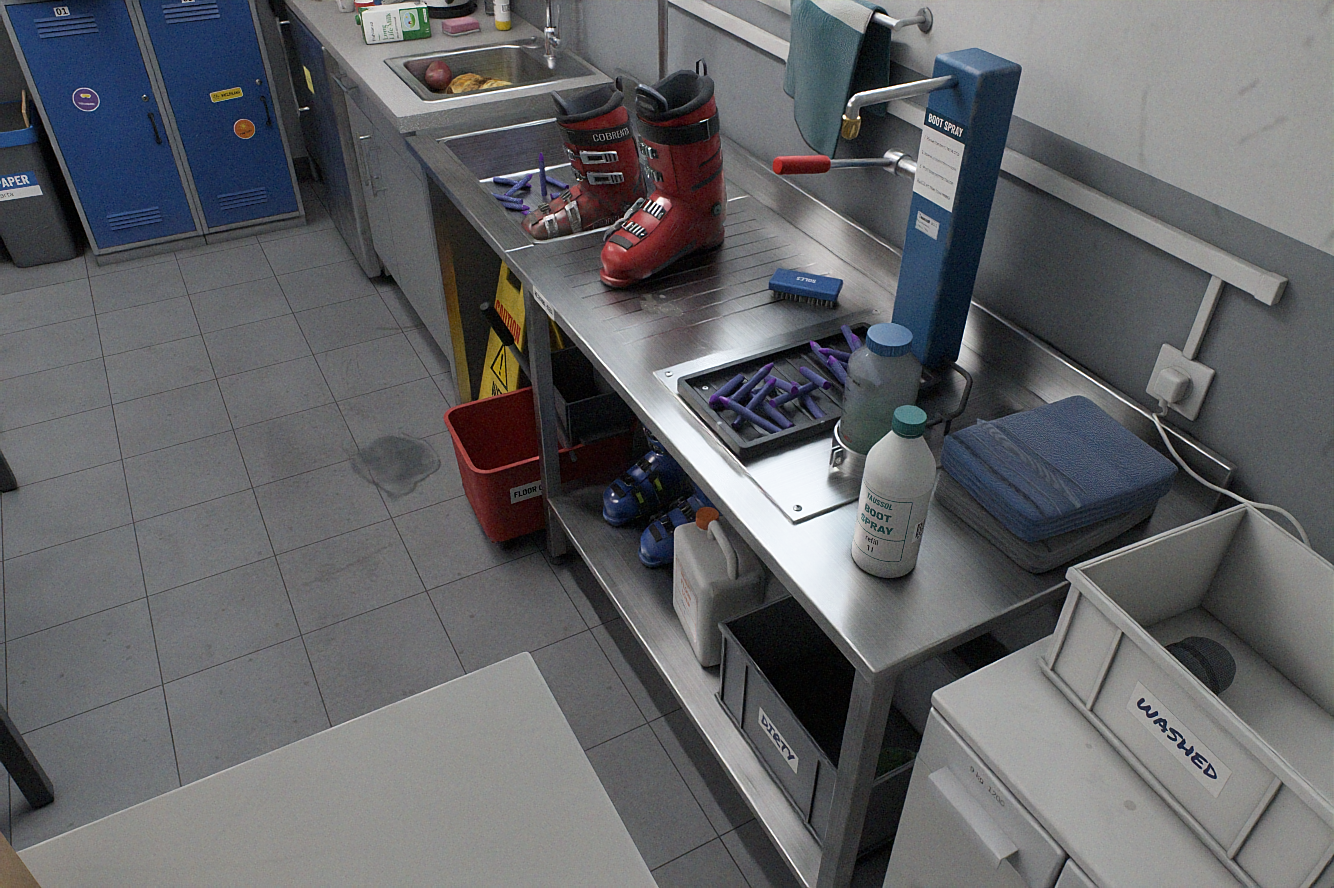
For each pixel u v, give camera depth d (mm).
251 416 3021
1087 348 1560
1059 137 1491
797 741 1658
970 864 1221
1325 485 1282
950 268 1560
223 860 266
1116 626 1066
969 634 1255
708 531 1937
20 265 3724
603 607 2423
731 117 2285
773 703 1701
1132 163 1395
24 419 3001
